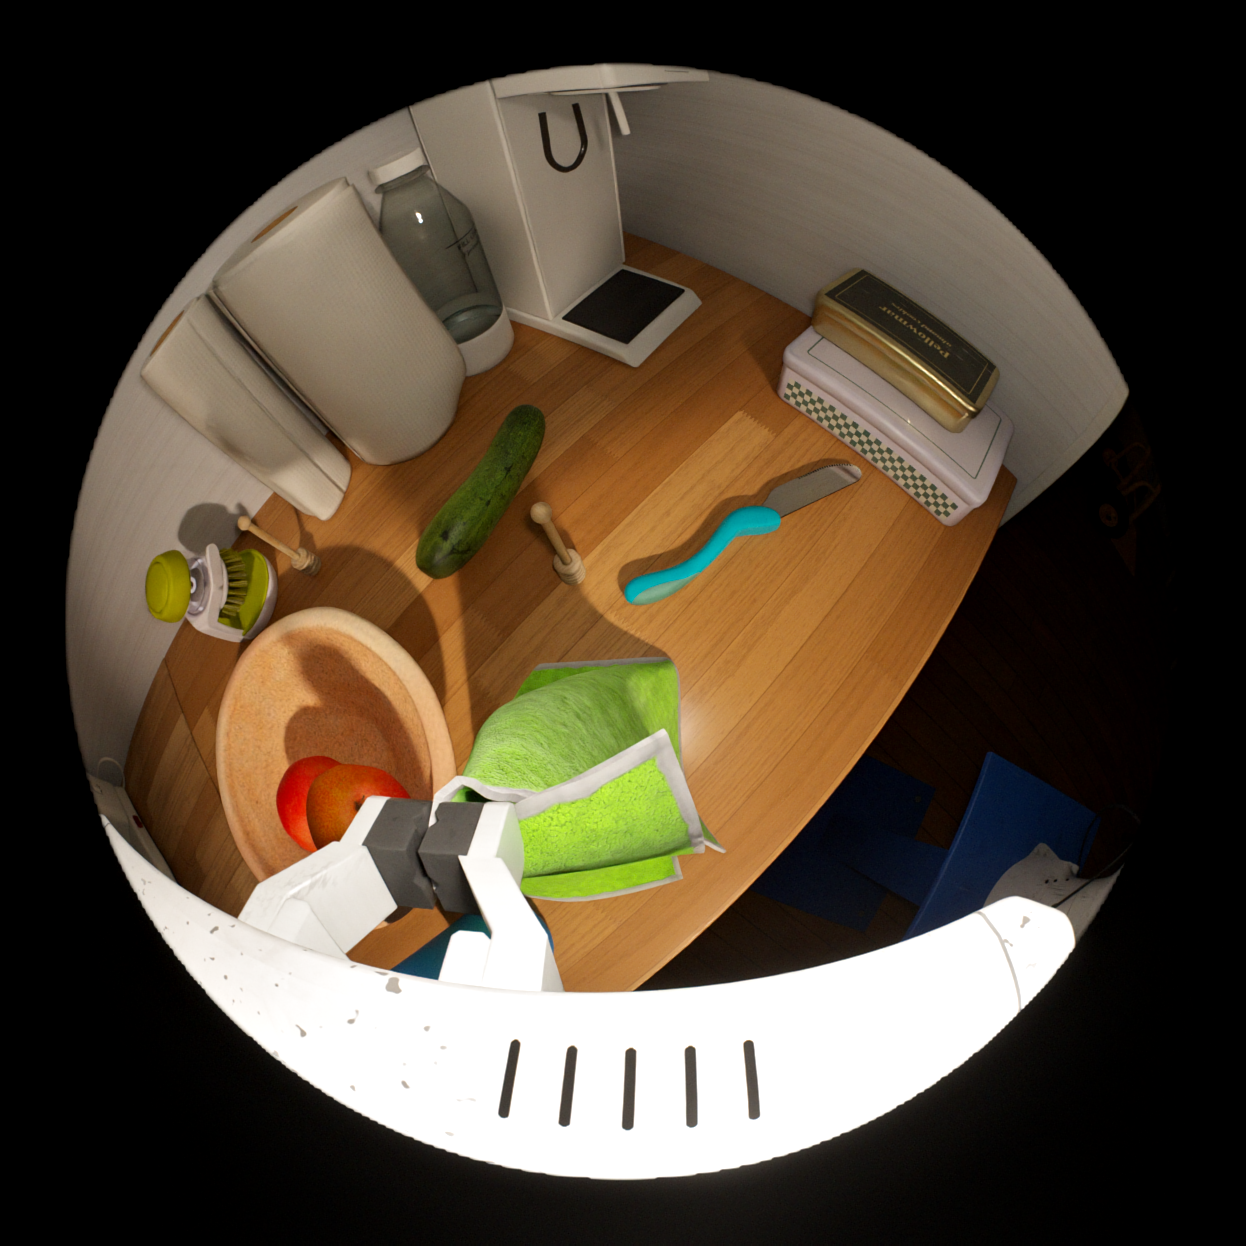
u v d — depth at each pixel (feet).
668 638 1.169
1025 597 4.012
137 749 1.209
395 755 1.082
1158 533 3.915
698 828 0.405
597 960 0.981
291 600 1.287
